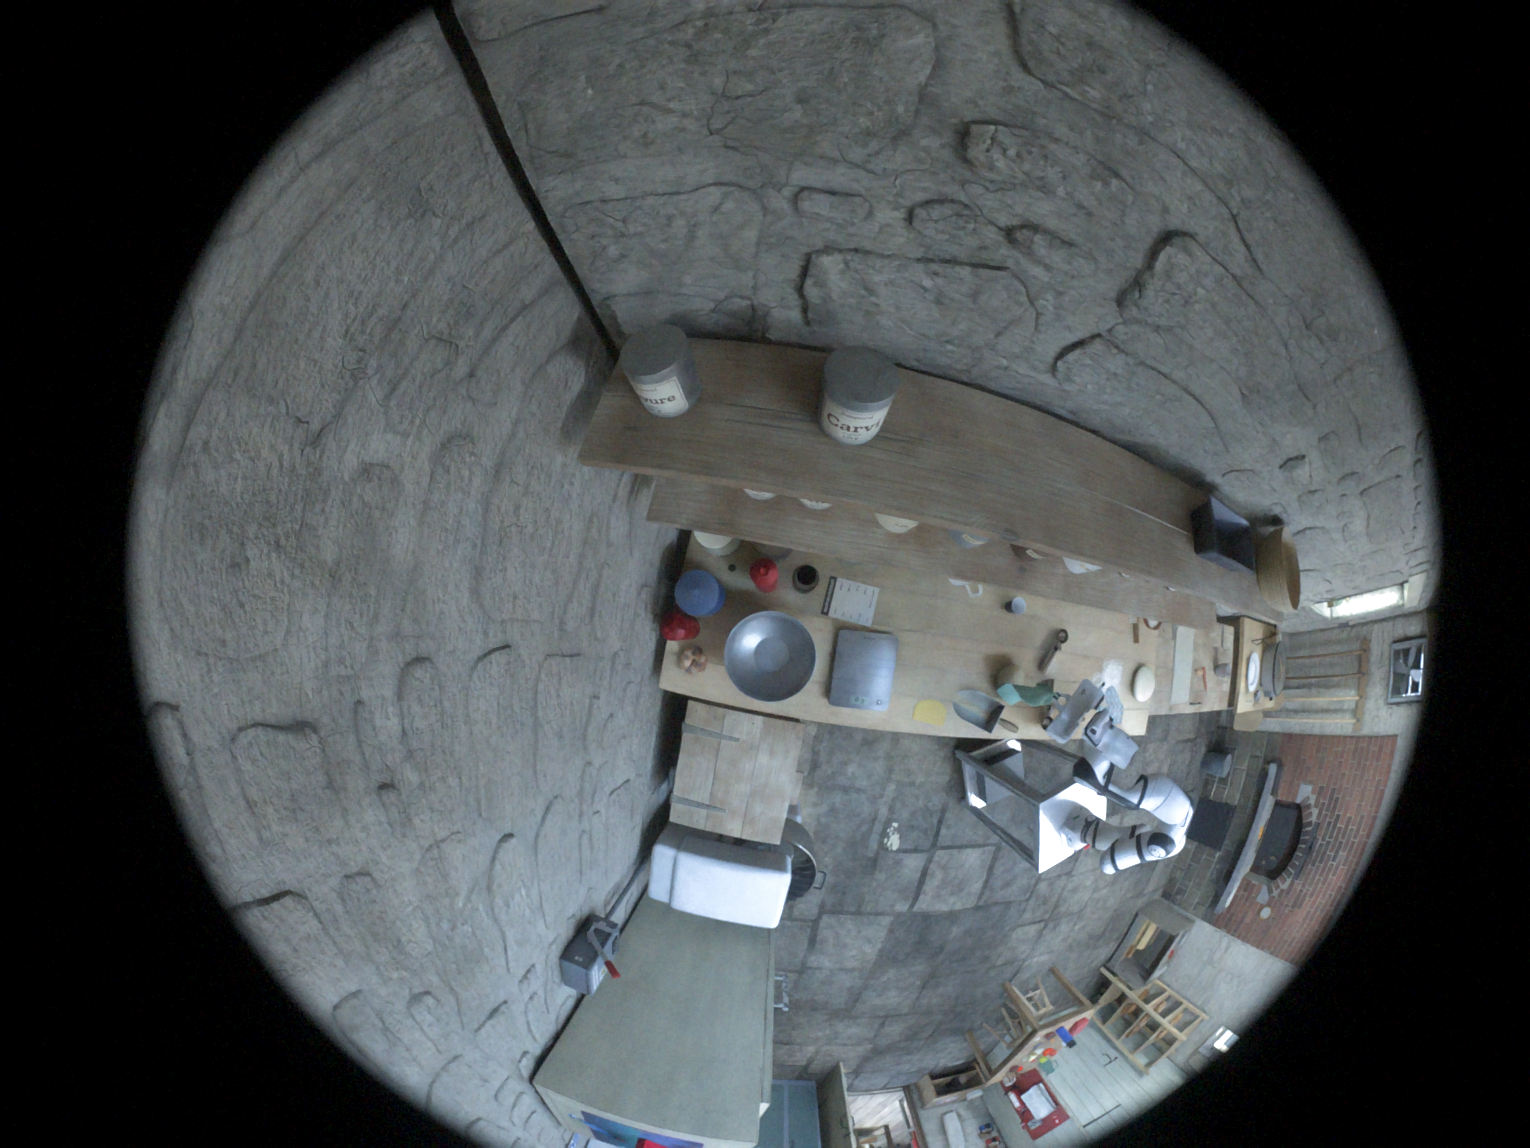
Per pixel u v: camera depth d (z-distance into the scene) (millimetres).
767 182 267
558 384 475
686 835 1262
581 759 745
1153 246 170
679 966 822
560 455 533
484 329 303
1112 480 484
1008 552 776
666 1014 563
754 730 1256
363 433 188
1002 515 470
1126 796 608
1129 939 1271
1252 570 386
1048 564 771
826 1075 1171
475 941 258
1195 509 458
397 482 243
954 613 1196
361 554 208
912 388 507
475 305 268
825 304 437
